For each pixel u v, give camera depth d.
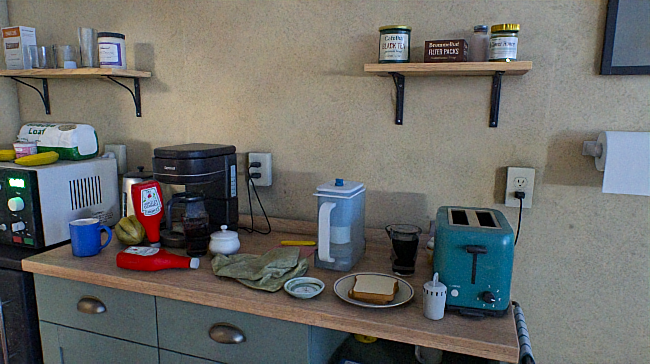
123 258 1.130
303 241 1.365
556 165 1.237
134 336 1.152
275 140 1.512
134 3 1.605
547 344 1.329
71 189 1.411
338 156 1.447
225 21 1.498
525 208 1.284
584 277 1.263
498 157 1.284
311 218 1.518
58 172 1.363
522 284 1.323
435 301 0.896
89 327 1.202
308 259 1.250
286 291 1.034
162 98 1.636
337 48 1.386
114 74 1.480
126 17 1.627
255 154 1.506
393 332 0.883
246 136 1.547
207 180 1.323
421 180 1.370
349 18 1.358
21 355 1.307
